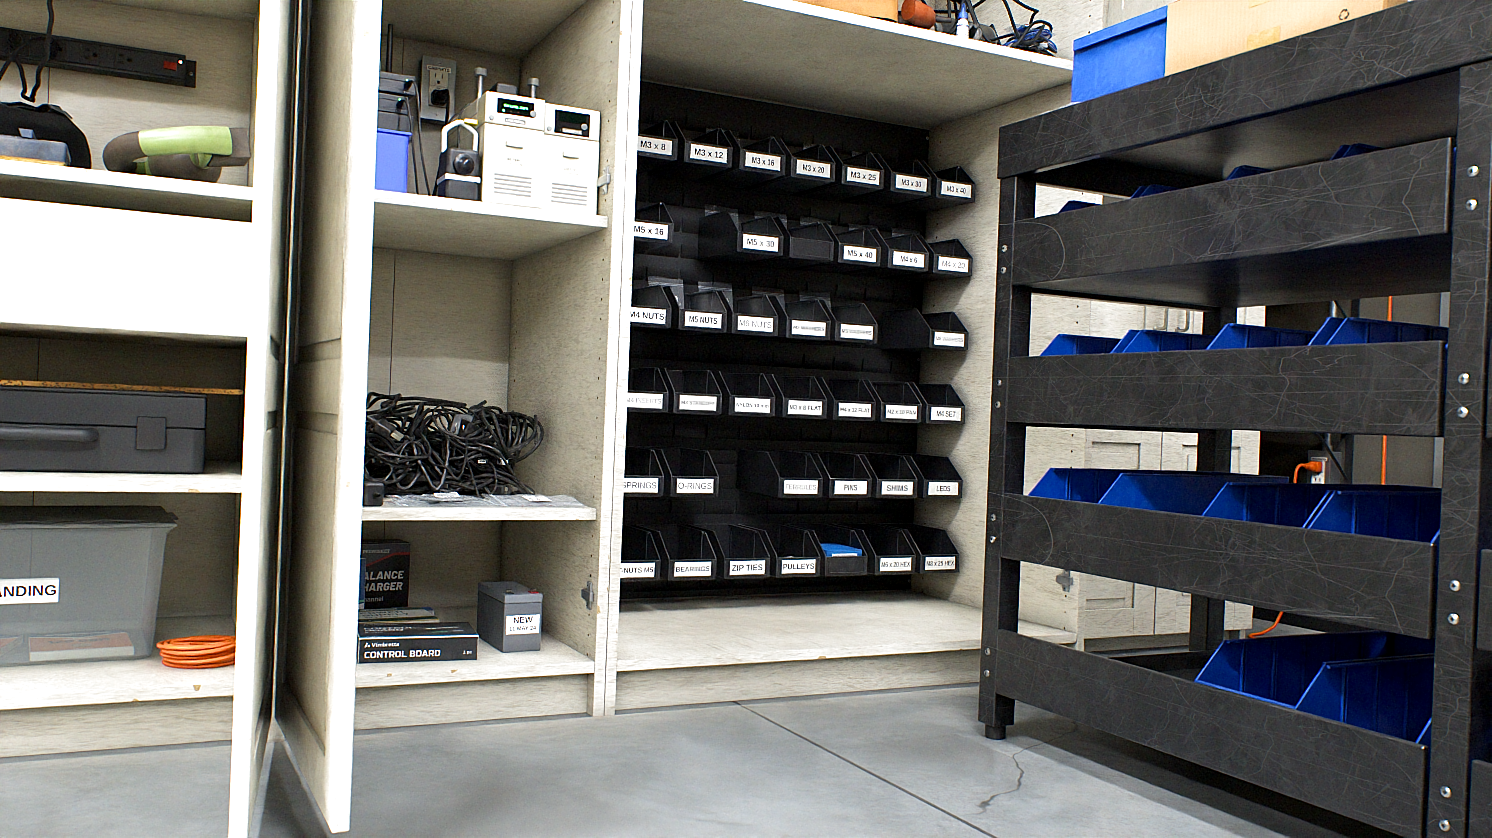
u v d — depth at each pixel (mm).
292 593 1579
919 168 2662
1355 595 1318
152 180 1642
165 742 1671
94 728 1632
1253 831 1491
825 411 2520
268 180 1209
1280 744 1397
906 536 2685
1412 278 1608
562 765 1650
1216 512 1588
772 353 2685
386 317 2314
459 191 1855
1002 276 1881
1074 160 1741
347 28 1340
